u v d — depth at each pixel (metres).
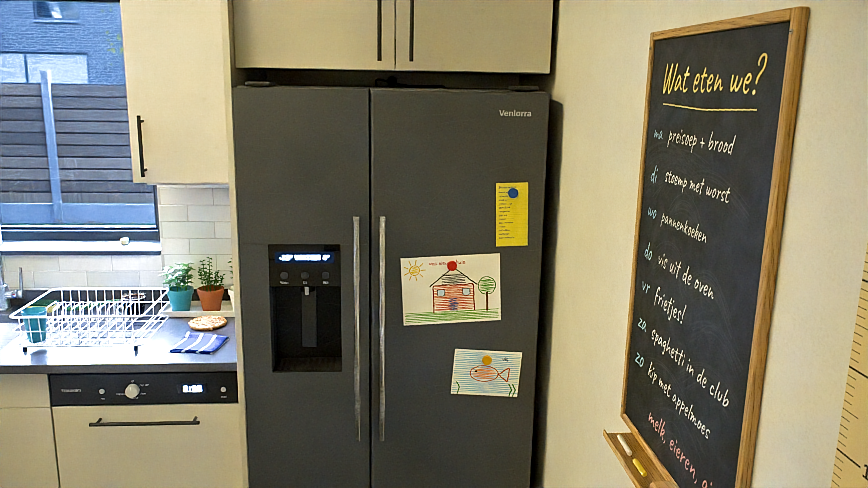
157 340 2.435
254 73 2.416
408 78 2.720
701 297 1.159
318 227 2.074
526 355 2.209
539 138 2.066
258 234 2.065
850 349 0.808
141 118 2.342
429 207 2.086
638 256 1.443
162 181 2.390
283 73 2.682
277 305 2.231
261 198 2.044
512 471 2.291
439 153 2.054
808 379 0.887
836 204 0.833
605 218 1.691
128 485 2.348
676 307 1.257
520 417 2.252
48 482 2.325
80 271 2.781
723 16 1.109
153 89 2.325
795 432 0.915
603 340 1.706
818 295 0.867
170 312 2.660
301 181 2.042
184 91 2.333
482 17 2.112
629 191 1.528
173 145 2.368
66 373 2.255
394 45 2.110
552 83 2.216
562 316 2.092
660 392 1.329
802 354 0.900
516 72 2.173
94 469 2.327
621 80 1.580
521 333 2.192
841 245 0.824
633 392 1.471
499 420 2.249
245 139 2.005
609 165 1.662
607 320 1.676
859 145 0.793
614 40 1.627
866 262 0.763
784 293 0.940
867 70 0.780
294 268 2.094
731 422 1.059
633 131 1.504
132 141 2.355
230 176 2.098
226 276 2.828
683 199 1.228
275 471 2.230
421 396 2.212
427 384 2.205
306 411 2.194
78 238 2.921
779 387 0.952
